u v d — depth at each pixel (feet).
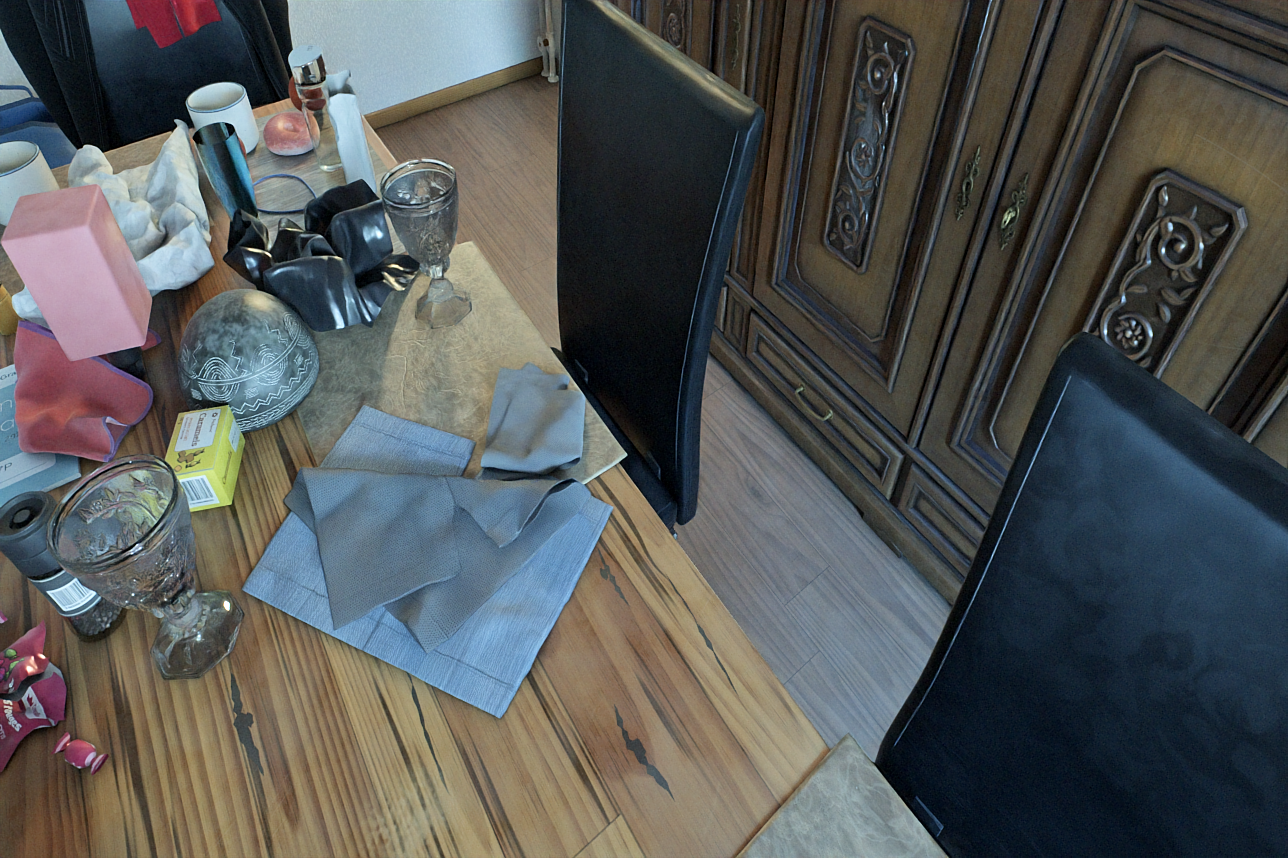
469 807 1.850
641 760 1.930
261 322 2.561
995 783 2.439
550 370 2.840
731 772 1.916
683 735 1.974
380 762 1.915
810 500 5.751
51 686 1.995
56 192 2.434
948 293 4.233
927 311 4.409
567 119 3.604
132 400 2.671
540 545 2.325
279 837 1.799
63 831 1.799
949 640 2.408
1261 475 1.668
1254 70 2.745
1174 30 2.913
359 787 1.875
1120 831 2.097
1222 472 1.704
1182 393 3.336
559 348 6.800
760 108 2.646
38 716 1.946
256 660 2.084
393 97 9.290
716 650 2.129
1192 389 3.294
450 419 2.671
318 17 8.308
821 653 4.945
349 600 2.184
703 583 2.268
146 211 3.119
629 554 2.329
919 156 4.097
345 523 2.340
